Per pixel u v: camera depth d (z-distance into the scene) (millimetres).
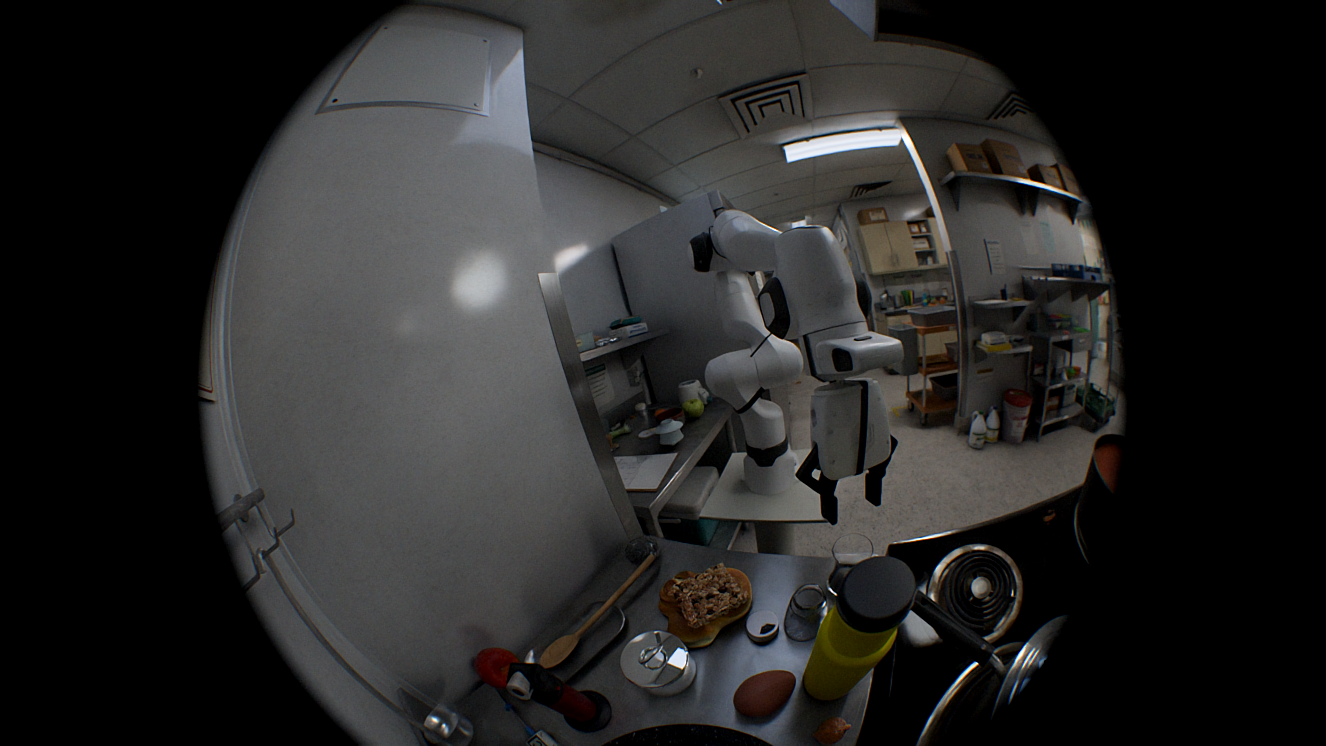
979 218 758
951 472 1115
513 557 356
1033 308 611
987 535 177
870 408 249
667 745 121
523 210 433
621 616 354
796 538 1348
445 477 294
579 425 528
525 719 150
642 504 701
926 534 876
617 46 515
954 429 1430
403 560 204
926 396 1784
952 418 1577
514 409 411
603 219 1535
